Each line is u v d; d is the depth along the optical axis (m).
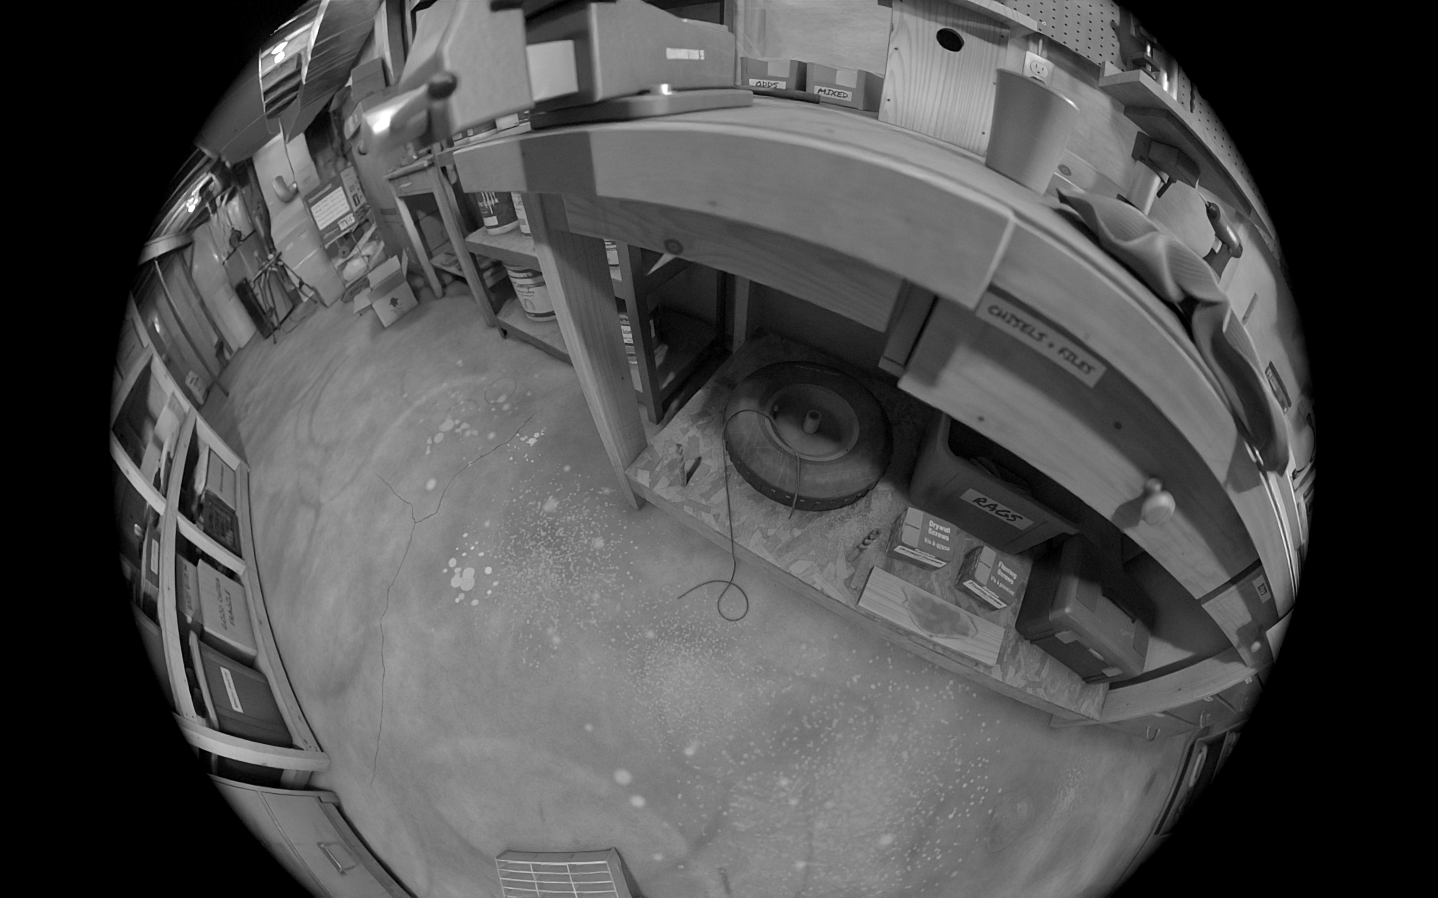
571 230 0.347
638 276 0.746
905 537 0.643
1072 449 0.191
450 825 0.428
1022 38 0.189
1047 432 0.200
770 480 0.713
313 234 1.940
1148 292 0.093
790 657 0.780
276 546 0.800
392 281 1.436
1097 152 0.263
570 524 0.970
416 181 0.924
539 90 0.135
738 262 0.275
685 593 0.868
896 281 0.212
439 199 0.932
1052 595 0.504
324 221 1.118
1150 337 0.086
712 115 0.176
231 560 0.534
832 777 0.598
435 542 0.913
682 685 0.744
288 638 0.605
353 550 0.861
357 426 1.171
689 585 0.884
